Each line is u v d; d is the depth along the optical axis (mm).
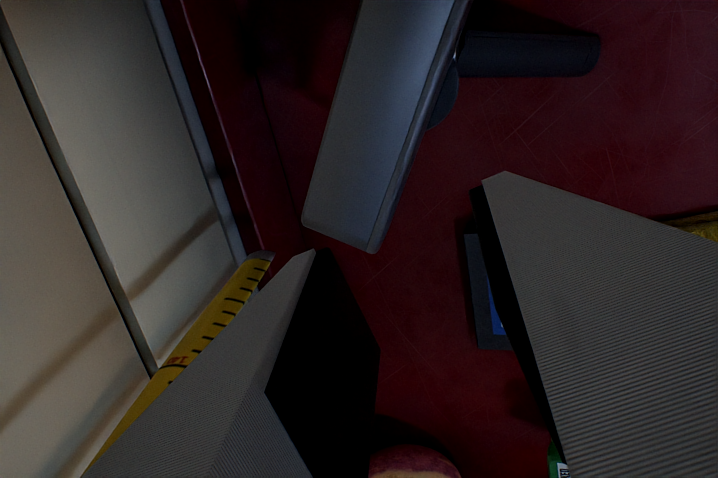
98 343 309
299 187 505
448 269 505
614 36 392
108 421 312
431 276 512
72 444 291
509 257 57
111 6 326
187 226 376
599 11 388
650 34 386
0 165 263
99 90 316
